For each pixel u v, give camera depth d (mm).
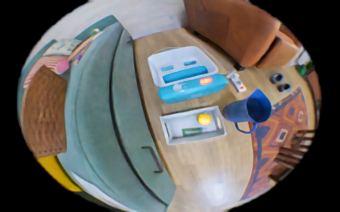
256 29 106
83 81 165
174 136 464
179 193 297
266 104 219
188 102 505
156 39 759
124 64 420
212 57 557
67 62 186
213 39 449
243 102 248
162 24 703
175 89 364
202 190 279
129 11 356
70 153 94
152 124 511
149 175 211
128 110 328
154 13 479
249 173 247
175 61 579
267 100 211
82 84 162
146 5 307
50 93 87
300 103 233
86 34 424
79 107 140
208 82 359
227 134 408
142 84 602
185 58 571
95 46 221
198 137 390
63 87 137
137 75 637
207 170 356
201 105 485
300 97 241
